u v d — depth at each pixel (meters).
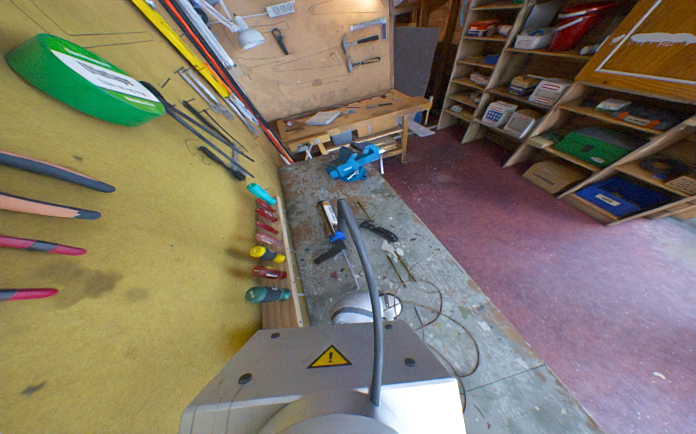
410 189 1.984
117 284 0.184
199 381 0.207
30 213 0.155
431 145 2.442
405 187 2.015
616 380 0.915
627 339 1.000
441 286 0.510
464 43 1.756
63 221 0.171
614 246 1.307
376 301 0.084
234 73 1.073
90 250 0.178
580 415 0.335
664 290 1.108
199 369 0.213
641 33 0.898
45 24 0.243
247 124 0.854
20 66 0.187
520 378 0.376
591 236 1.375
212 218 0.354
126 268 0.196
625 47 0.956
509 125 1.728
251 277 0.375
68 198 0.181
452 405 0.083
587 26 1.084
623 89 1.033
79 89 0.204
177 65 0.530
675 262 1.190
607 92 1.281
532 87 1.476
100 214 0.181
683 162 1.143
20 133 0.173
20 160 0.153
